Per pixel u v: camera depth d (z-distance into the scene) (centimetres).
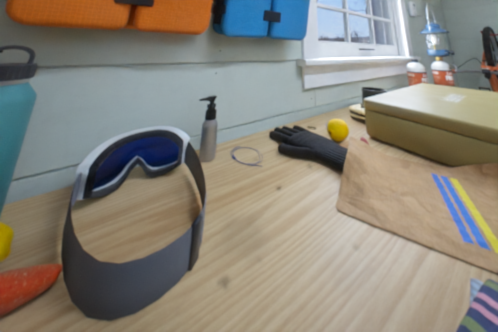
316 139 47.8
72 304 18.5
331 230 26.5
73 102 37.8
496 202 31.9
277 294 19.5
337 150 43.0
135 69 44.6
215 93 54.3
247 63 62.2
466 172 38.2
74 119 37.4
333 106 82.8
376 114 54.0
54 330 16.8
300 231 26.3
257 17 56.6
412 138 46.7
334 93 84.9
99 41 41.8
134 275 18.4
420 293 19.8
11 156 24.9
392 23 147.5
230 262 22.3
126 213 28.6
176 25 43.5
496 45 191.6
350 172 36.6
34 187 33.1
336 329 17.1
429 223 27.7
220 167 40.0
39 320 17.3
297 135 49.9
